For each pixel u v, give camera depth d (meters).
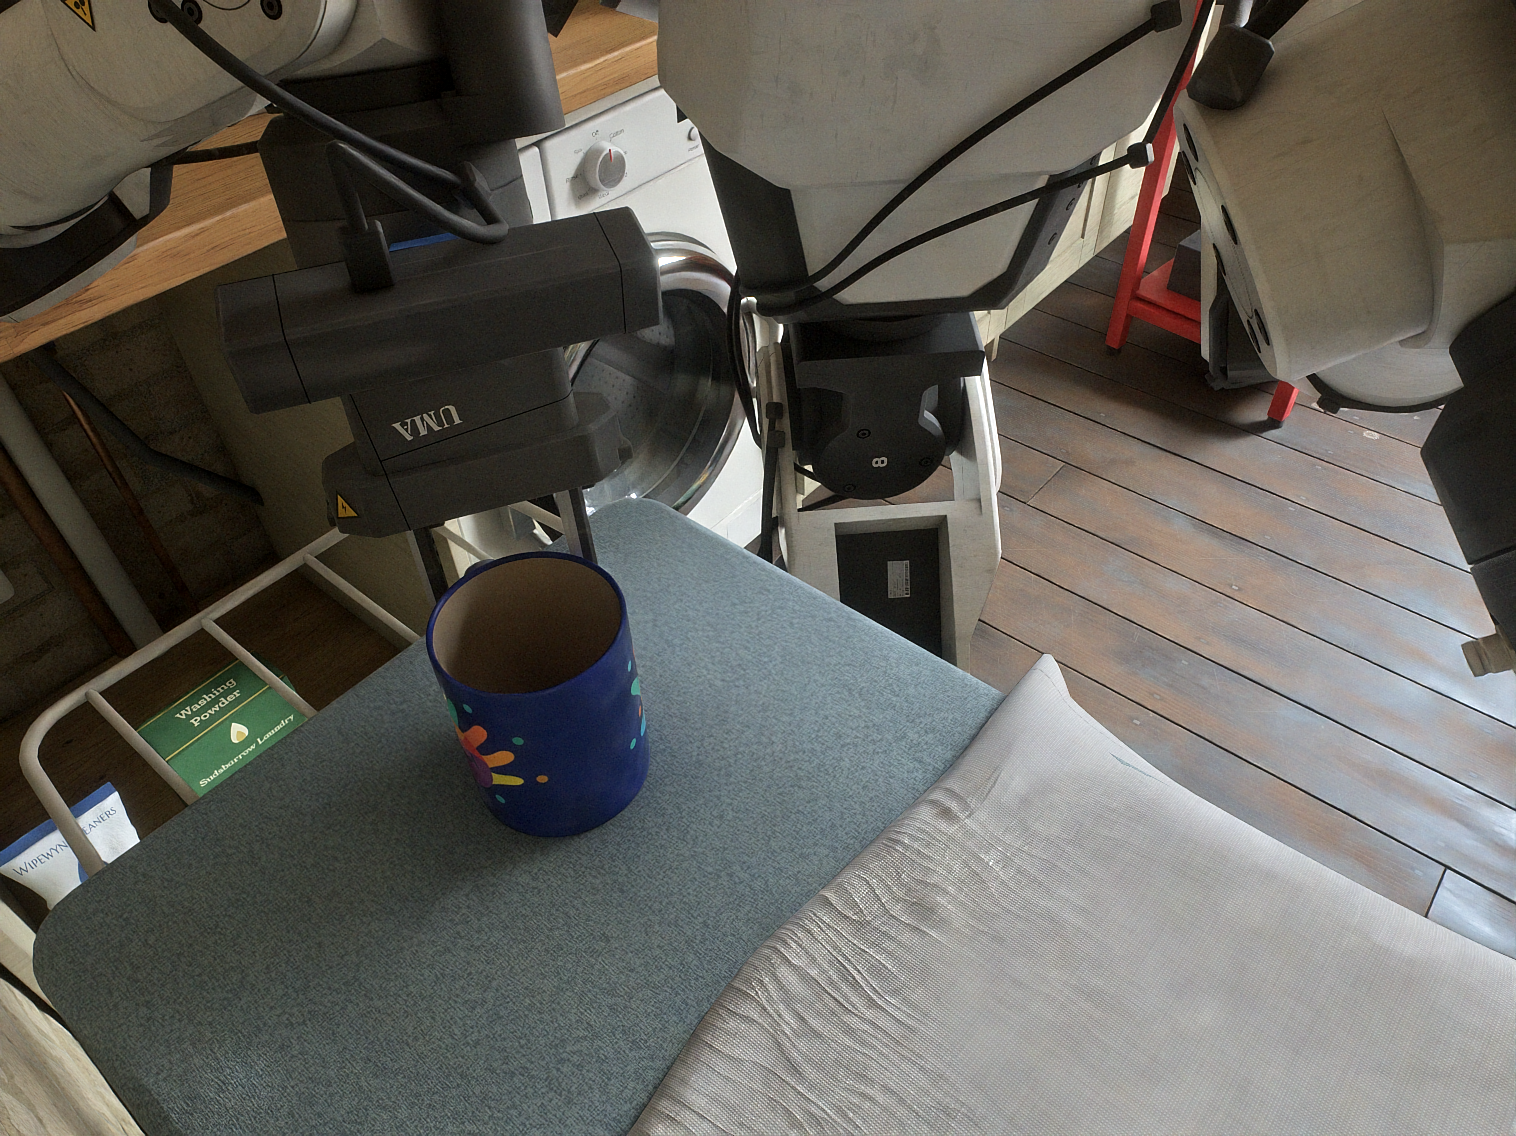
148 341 1.480
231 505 1.693
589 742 0.440
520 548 1.405
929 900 0.449
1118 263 2.565
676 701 0.532
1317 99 0.194
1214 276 0.429
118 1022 0.424
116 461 1.518
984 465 0.790
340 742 0.519
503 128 0.356
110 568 1.510
